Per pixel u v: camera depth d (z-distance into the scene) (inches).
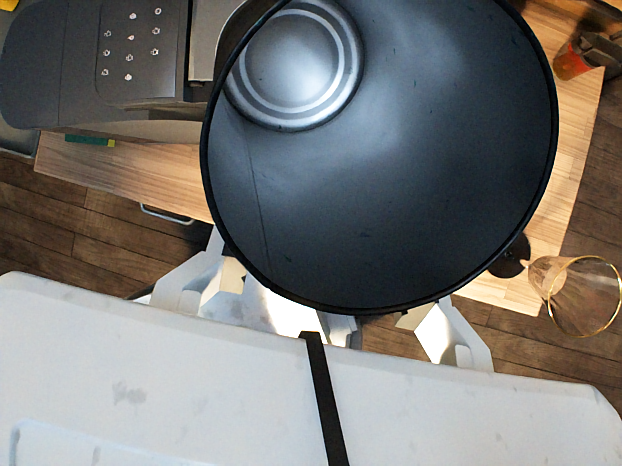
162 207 25.80
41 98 14.53
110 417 3.51
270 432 3.84
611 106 52.39
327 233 7.16
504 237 5.48
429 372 4.75
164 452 3.45
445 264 5.94
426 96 8.10
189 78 13.09
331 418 3.86
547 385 5.05
